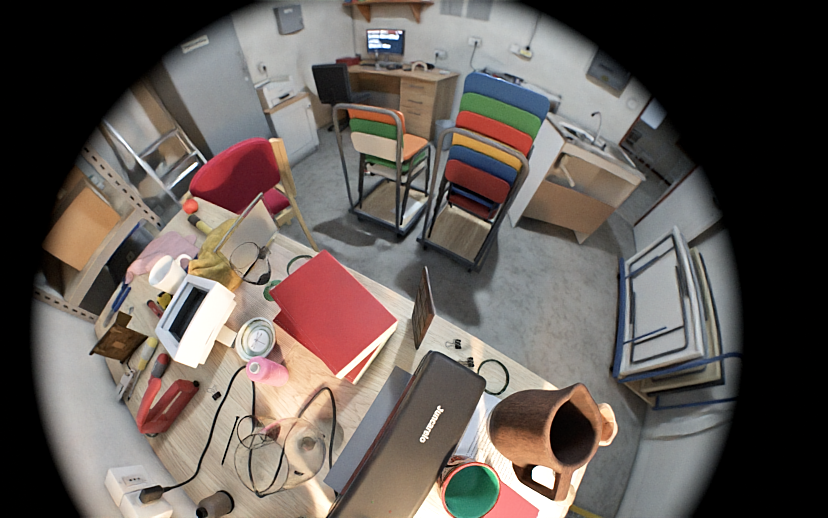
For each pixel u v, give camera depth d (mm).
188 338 317
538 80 1257
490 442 374
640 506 780
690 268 767
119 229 448
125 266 638
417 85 1556
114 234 439
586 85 1017
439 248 1404
